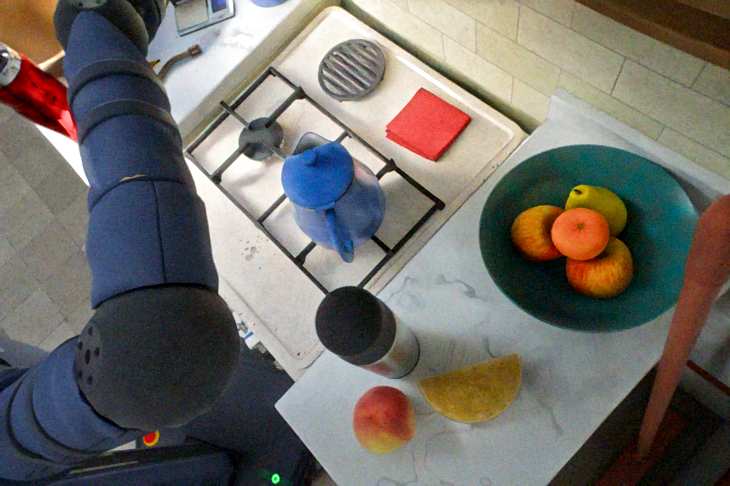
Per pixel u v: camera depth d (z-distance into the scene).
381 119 0.903
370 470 0.680
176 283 0.319
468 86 0.924
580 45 0.634
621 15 0.433
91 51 0.404
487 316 0.706
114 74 0.391
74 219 2.081
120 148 0.352
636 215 0.673
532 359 0.675
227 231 0.907
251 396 1.392
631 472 1.260
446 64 0.923
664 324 0.652
